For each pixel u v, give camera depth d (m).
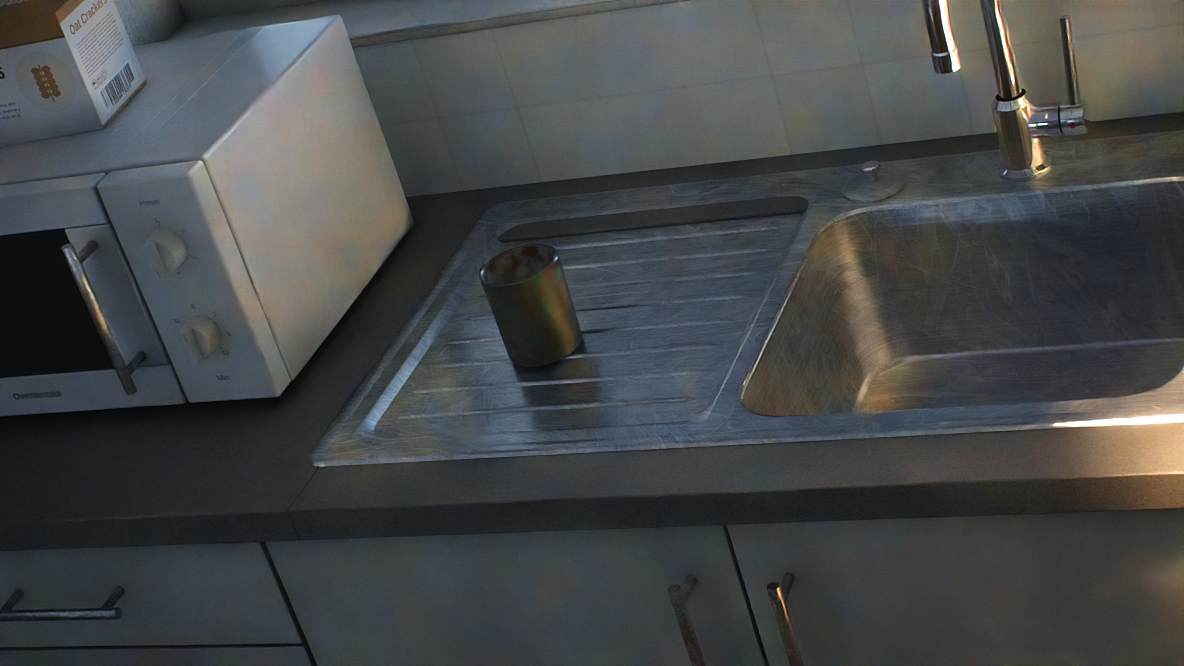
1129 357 2.184
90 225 2.176
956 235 2.214
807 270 2.179
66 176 2.191
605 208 2.409
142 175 2.129
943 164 2.268
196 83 2.310
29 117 2.283
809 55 2.325
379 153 2.427
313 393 2.236
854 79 2.323
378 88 2.527
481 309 2.299
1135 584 1.822
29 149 2.282
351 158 2.372
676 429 1.971
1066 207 2.158
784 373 2.092
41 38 2.228
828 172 2.326
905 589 1.904
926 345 2.286
